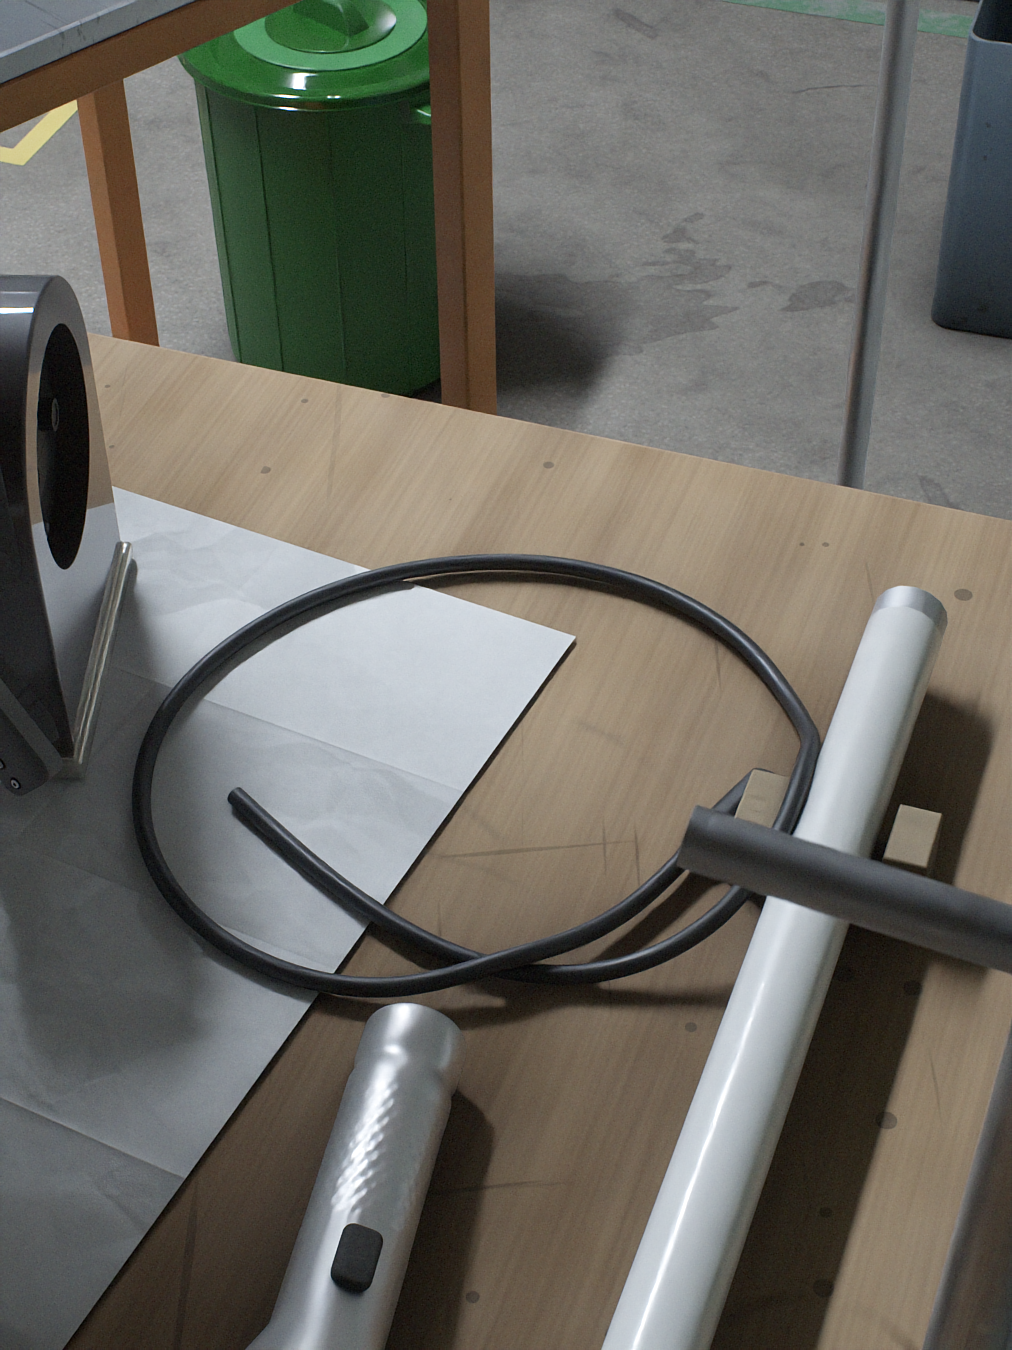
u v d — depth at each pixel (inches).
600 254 103.87
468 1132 26.00
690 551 33.37
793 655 31.72
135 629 32.21
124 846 29.20
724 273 102.60
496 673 31.44
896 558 33.19
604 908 28.41
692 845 7.16
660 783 29.96
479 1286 24.55
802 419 94.63
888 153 61.34
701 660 31.67
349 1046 26.91
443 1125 25.21
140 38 48.54
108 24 47.70
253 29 88.60
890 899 7.04
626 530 33.74
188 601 32.63
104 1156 25.75
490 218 59.35
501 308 100.85
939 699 31.03
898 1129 25.94
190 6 49.10
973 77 91.26
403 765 30.18
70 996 27.43
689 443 93.57
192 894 28.59
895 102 60.33
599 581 32.92
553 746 30.49
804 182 108.10
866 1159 25.65
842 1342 23.99
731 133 111.48
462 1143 25.89
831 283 101.89
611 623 32.26
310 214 88.66
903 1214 25.12
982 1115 26.06
